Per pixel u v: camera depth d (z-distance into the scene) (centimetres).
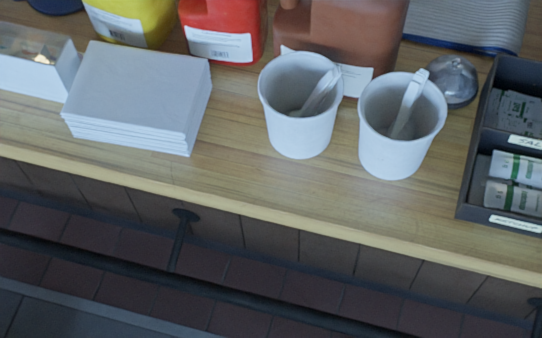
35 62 98.1
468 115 104.1
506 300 178.3
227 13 97.2
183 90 99.6
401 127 96.9
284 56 94.2
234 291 180.6
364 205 98.2
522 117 100.0
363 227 96.8
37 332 199.4
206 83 104.0
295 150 99.0
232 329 198.4
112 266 184.5
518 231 95.1
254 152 102.3
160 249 209.4
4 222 214.5
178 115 97.8
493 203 93.9
